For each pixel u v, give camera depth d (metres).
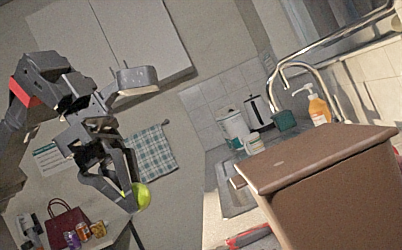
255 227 0.659
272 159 0.467
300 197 0.369
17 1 2.296
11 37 2.309
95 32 1.973
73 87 0.384
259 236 0.644
